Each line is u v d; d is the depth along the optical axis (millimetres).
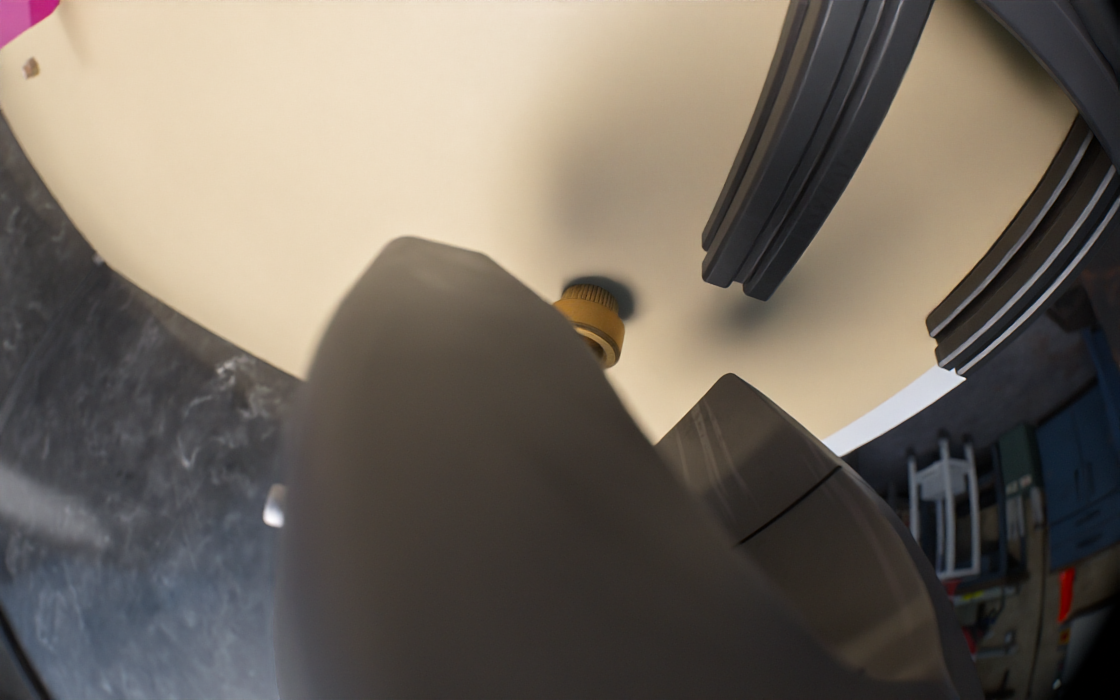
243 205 179
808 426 152
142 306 523
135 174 203
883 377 108
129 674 184
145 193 220
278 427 411
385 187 133
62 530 271
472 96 94
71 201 374
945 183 53
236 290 291
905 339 91
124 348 469
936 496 1057
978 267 58
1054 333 464
